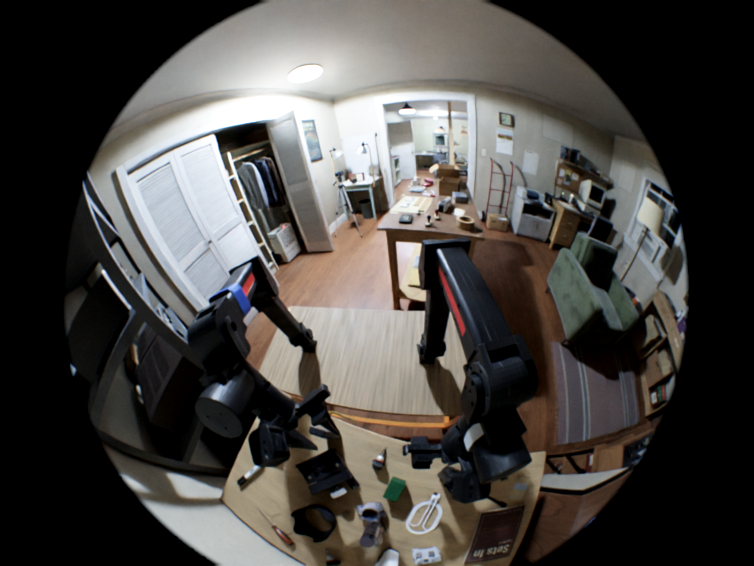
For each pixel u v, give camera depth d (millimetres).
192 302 1105
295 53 516
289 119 1341
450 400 498
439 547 129
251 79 648
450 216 1106
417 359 620
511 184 2093
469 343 189
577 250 1026
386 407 517
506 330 171
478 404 141
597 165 1017
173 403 282
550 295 1517
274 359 682
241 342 195
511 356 152
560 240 1910
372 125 2310
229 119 865
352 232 2975
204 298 1274
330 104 2029
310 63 750
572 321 956
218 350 166
